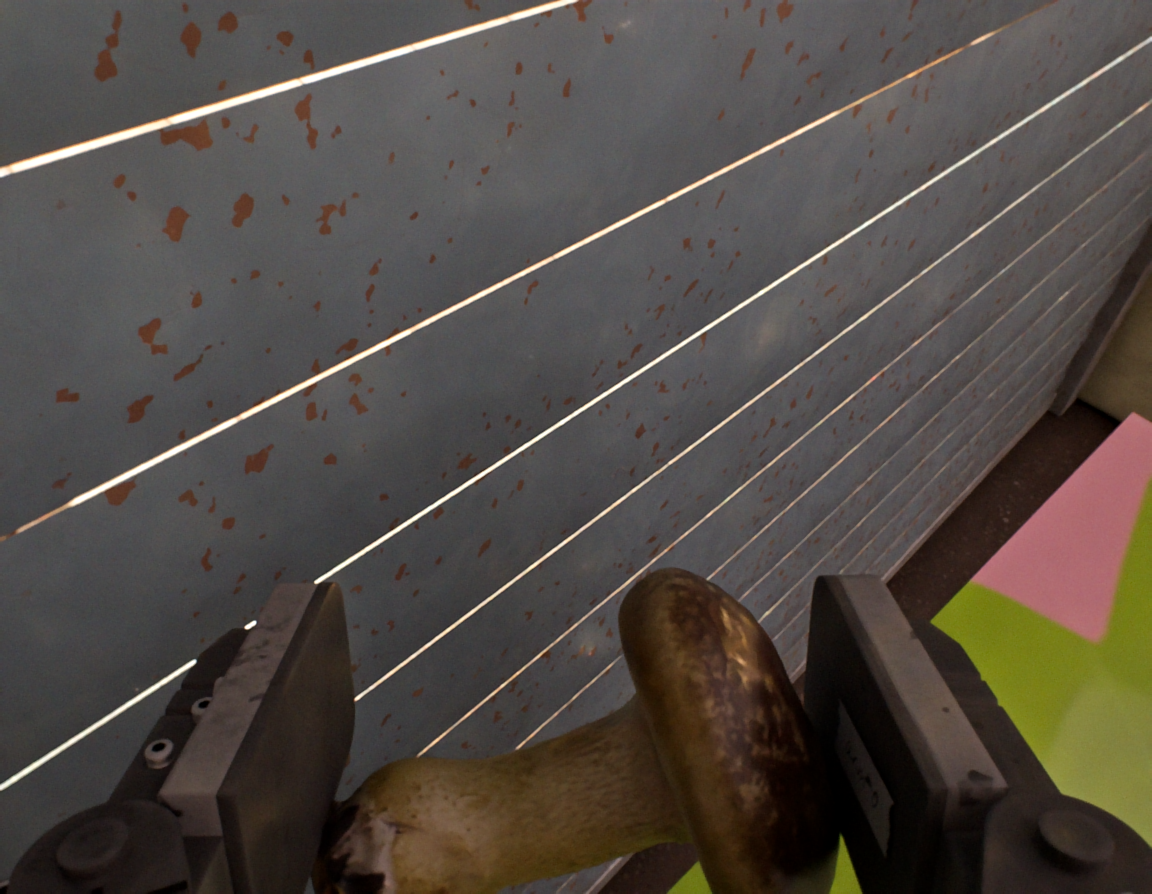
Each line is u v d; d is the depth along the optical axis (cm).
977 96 48.6
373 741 37.5
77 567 22.1
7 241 17.0
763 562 66.7
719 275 38.0
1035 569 20.9
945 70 44.4
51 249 17.6
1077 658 19.3
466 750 45.3
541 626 43.7
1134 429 24.6
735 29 29.8
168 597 24.5
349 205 22.1
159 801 7.6
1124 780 17.5
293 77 19.6
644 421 40.2
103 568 22.6
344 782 37.4
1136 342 130.9
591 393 35.9
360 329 24.9
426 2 20.9
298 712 9.4
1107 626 20.0
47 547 21.3
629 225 31.8
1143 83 73.8
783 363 49.1
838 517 77.5
